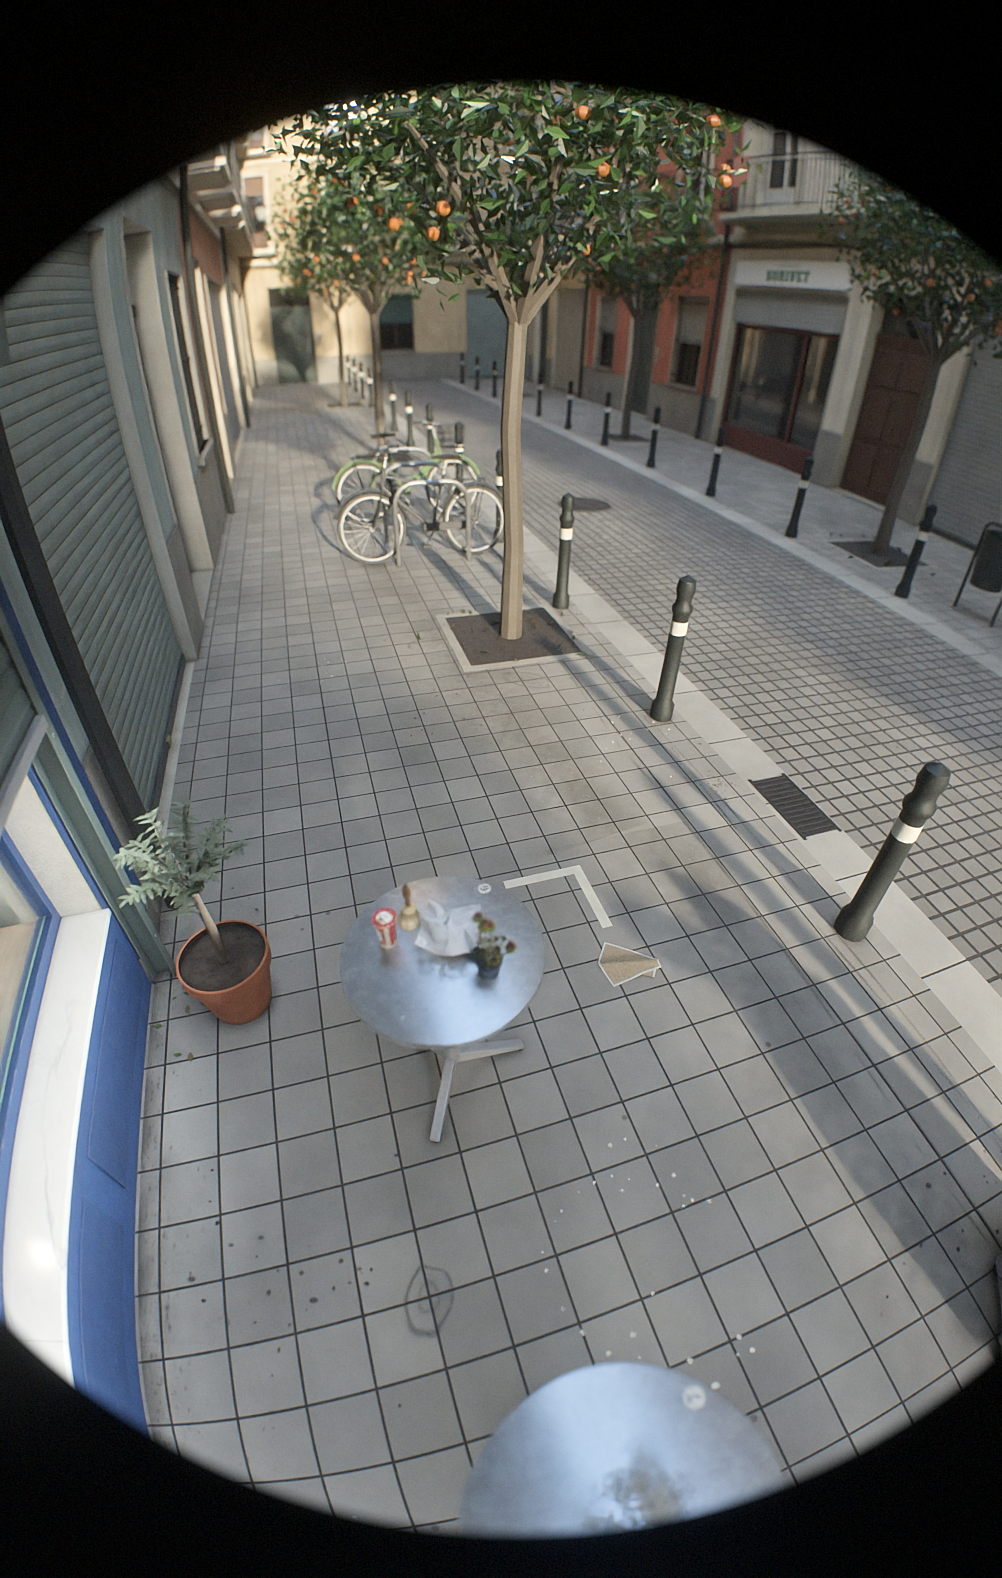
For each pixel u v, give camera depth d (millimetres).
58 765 1875
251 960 2313
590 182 3294
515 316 3616
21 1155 1522
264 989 2365
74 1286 1356
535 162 2405
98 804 2296
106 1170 1724
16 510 1686
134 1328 1577
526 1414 1021
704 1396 1040
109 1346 1389
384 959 1801
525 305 3538
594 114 2391
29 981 1888
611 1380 1067
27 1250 1337
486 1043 2288
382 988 1728
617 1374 1075
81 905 2165
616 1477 934
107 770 2306
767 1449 955
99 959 2038
